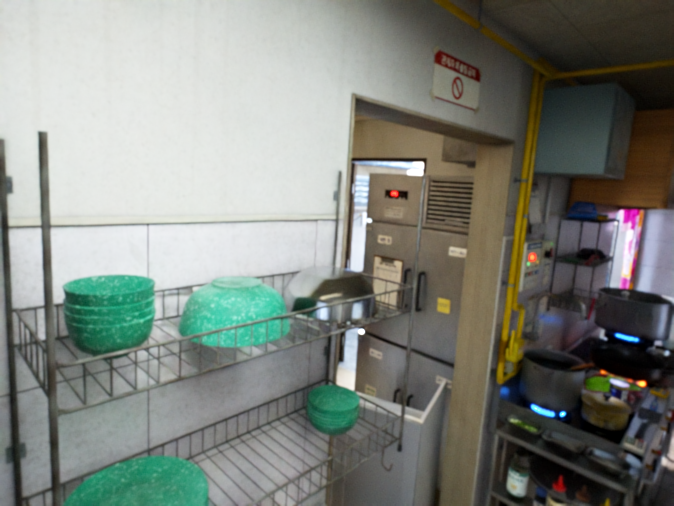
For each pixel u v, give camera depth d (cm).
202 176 79.1
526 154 175.2
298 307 81.9
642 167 214.3
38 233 62.0
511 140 173.0
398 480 187.7
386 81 112.7
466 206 224.2
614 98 163.5
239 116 82.9
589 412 179.6
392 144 352.2
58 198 63.1
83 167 64.9
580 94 171.4
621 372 235.9
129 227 71.1
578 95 171.9
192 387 84.0
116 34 65.5
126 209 70.3
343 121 103.4
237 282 72.5
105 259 69.1
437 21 125.3
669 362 257.6
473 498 197.9
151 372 77.5
